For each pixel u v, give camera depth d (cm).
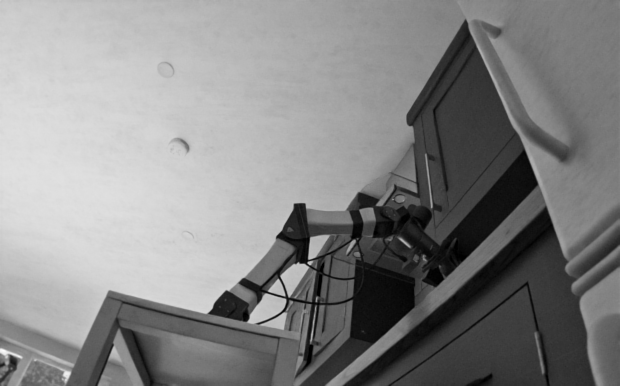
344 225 112.1
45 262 344.8
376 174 233.0
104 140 239.6
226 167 242.7
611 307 27.1
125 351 76.5
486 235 137.9
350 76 195.4
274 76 200.1
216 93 210.0
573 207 34.6
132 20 186.5
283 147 228.3
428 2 166.9
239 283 95.8
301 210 111.1
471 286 58.5
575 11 41.9
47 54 202.7
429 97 188.0
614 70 33.9
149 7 181.5
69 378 57.8
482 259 56.2
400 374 70.7
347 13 175.1
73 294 376.1
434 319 65.2
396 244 192.8
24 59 205.8
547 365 40.7
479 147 131.4
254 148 231.0
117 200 274.1
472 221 134.4
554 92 42.3
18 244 332.6
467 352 55.4
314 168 235.5
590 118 35.6
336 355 207.2
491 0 65.4
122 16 185.4
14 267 362.0
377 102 203.0
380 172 231.7
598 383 20.5
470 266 58.5
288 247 103.7
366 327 186.2
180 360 82.8
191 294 340.7
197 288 333.1
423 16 171.3
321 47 187.3
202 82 206.5
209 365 82.2
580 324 38.5
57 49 200.2
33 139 245.8
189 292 339.1
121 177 258.8
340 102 205.6
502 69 45.5
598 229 31.2
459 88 161.1
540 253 48.6
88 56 201.8
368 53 186.5
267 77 200.9
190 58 198.0
